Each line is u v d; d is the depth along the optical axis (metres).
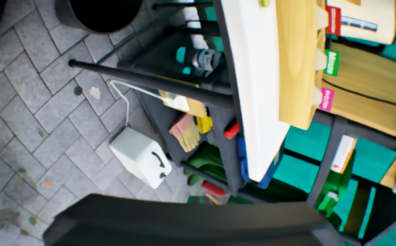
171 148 1.207
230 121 0.795
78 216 0.064
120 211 0.071
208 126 1.411
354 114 0.406
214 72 0.668
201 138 1.409
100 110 0.940
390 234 1.195
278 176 1.795
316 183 0.617
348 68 0.511
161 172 1.012
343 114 0.424
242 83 0.238
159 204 0.081
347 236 0.730
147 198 1.361
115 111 1.006
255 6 0.189
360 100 0.425
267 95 0.271
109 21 0.671
